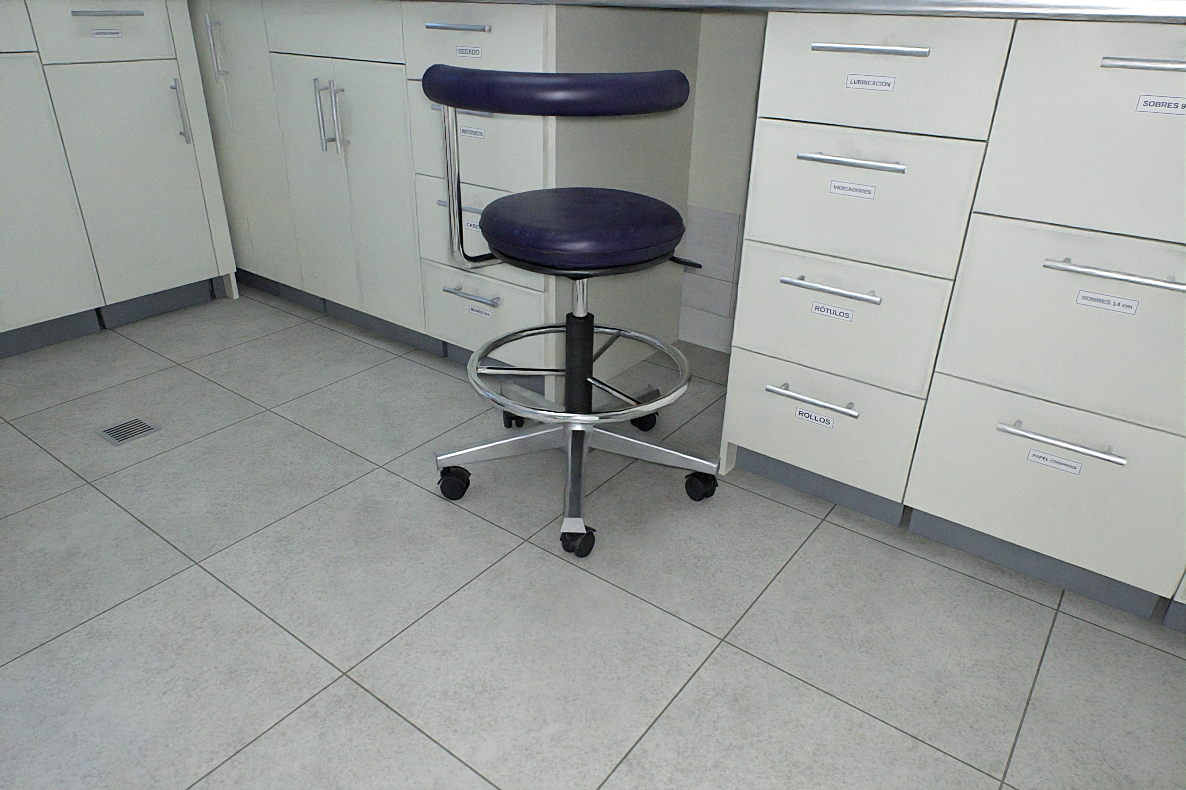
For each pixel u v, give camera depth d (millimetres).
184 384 1972
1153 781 1012
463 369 2081
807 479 1575
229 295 2530
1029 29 1050
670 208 1385
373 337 2261
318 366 2081
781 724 1081
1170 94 985
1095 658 1201
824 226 1311
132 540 1414
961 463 1309
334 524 1467
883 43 1162
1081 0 989
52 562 1356
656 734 1063
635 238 1261
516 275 1780
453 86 1181
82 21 1962
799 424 1470
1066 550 1255
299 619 1244
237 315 2394
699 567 1376
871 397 1365
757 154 1338
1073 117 1054
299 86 2013
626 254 1261
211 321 2347
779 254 1377
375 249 2056
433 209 1870
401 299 2062
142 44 2084
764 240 1385
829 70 1221
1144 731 1082
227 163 2340
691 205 2102
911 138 1184
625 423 1834
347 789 981
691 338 2270
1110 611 1295
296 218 2223
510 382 1799
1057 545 1261
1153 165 1020
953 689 1142
